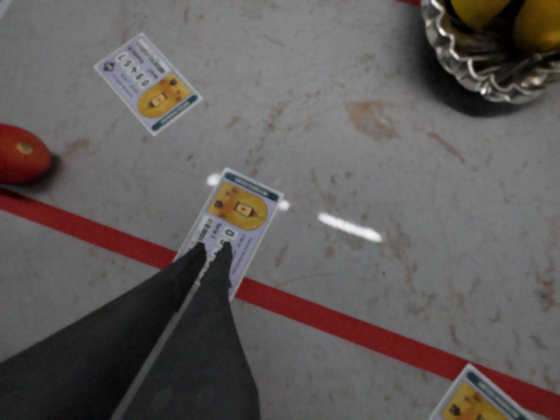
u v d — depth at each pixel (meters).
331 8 0.227
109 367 0.067
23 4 0.233
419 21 0.222
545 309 0.174
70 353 0.062
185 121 0.207
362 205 0.191
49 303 0.180
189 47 0.221
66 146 0.204
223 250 0.132
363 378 0.167
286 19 0.225
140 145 0.203
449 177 0.194
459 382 0.166
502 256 0.181
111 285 0.182
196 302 0.084
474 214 0.188
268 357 0.171
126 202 0.194
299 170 0.197
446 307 0.175
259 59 0.217
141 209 0.193
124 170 0.199
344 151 0.199
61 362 0.060
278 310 0.177
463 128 0.202
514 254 0.182
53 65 0.220
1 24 0.229
